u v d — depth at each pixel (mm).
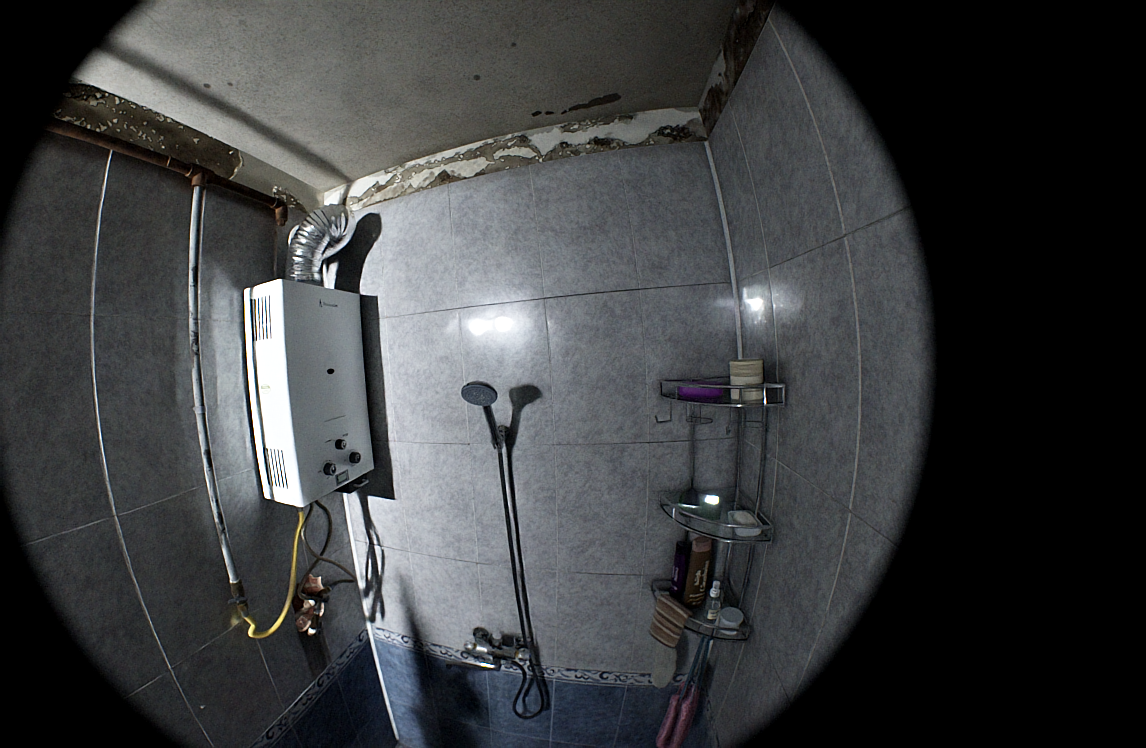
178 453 635
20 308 344
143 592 490
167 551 566
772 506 545
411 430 1056
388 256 1061
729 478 735
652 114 764
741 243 650
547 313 896
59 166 379
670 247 773
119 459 508
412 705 1135
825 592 324
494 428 847
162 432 605
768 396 587
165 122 586
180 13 348
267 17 422
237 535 745
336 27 484
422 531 1061
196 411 661
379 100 721
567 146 857
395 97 718
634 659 820
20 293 343
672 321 782
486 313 956
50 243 388
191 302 660
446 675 1062
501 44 570
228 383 782
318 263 939
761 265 575
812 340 425
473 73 657
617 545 844
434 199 997
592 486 868
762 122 445
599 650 860
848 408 336
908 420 219
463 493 1002
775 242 505
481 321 962
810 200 374
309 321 861
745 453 696
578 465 880
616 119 795
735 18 394
